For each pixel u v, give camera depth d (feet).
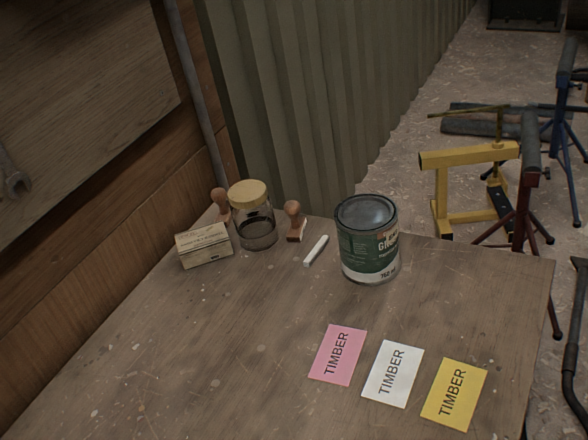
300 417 2.457
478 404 2.387
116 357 2.872
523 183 5.196
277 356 2.731
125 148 3.028
